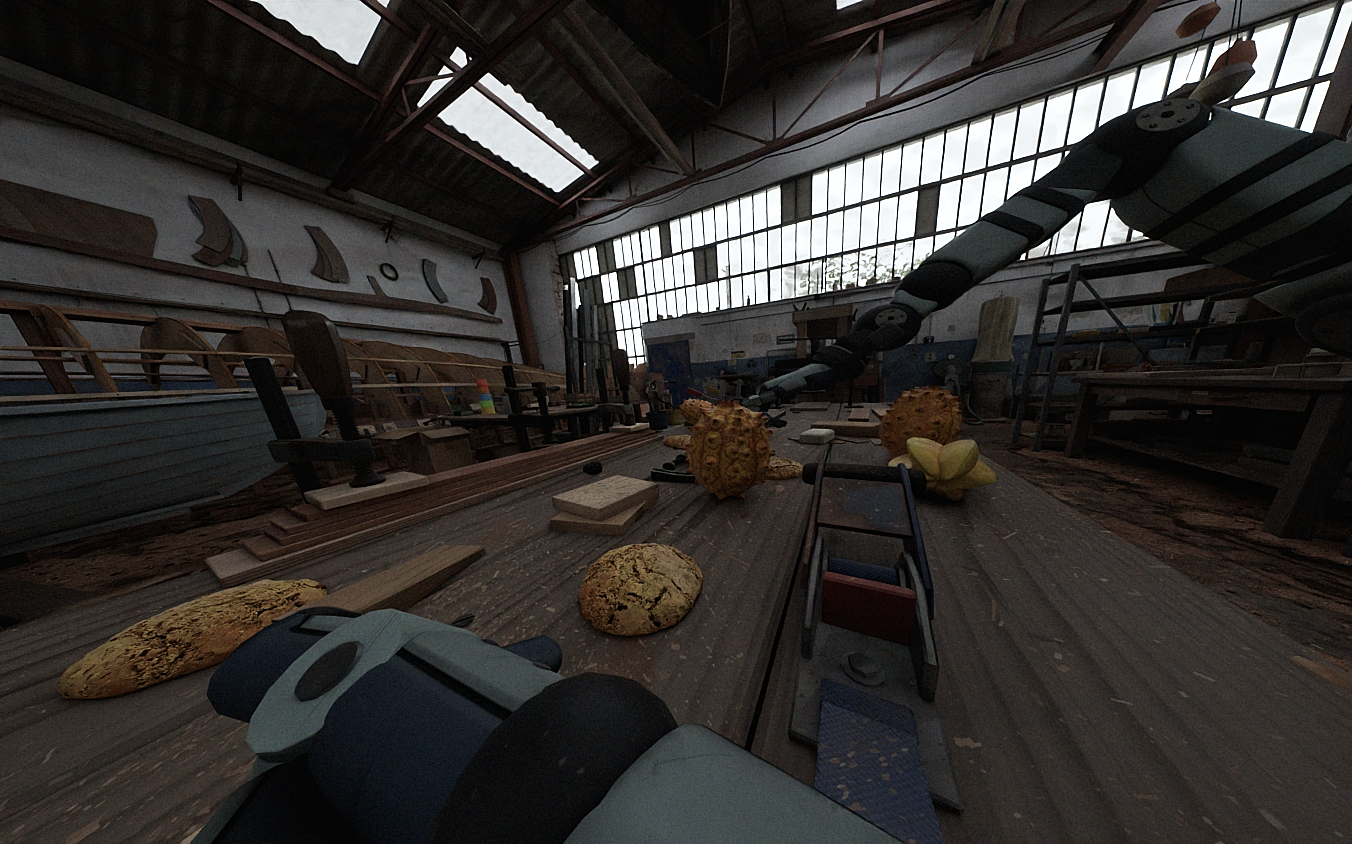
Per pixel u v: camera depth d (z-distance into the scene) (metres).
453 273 6.746
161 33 3.198
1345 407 1.085
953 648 0.132
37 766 0.106
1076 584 0.167
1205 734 0.098
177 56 3.375
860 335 0.361
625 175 6.202
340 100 4.072
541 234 6.943
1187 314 3.532
